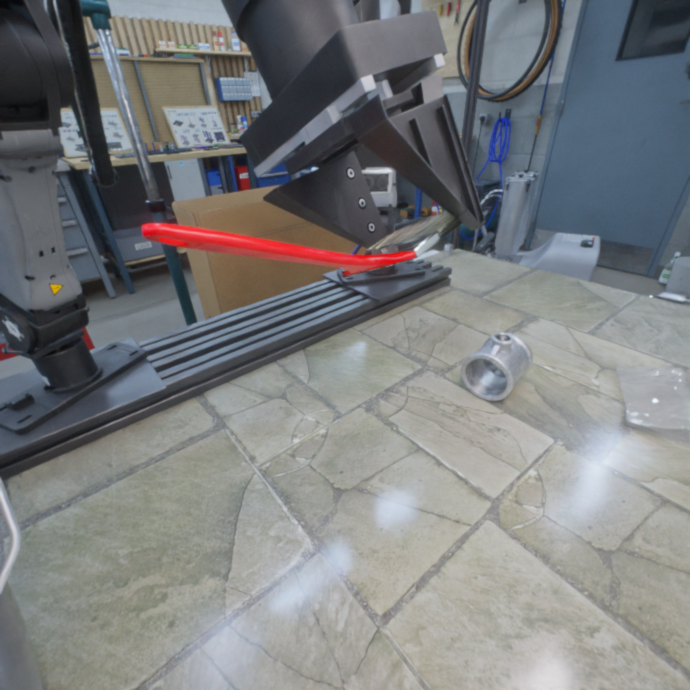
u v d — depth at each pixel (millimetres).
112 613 321
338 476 430
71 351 481
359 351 652
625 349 622
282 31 170
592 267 2153
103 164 1344
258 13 170
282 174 5525
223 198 1275
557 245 2260
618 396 525
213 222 1077
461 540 360
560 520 374
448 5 2996
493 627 300
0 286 406
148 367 555
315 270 1387
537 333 677
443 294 836
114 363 550
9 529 177
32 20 288
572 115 2682
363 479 425
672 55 2213
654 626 297
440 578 332
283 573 342
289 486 421
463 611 310
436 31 180
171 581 341
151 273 3216
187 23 4683
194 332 653
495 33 2869
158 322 2425
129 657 295
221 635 304
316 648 293
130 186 3115
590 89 2554
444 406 522
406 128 183
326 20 169
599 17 2395
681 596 314
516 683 271
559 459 437
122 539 377
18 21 282
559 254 2219
